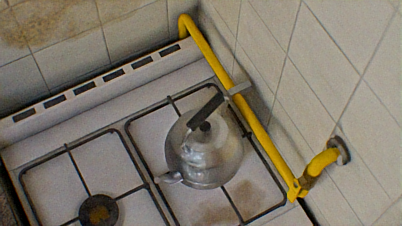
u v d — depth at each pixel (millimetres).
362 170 917
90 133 1293
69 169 1259
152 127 1307
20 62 1162
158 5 1235
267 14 983
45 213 1215
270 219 1217
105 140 1291
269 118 1208
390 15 670
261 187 1248
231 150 1125
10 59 1139
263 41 1052
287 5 899
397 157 799
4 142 1256
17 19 1055
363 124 846
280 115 1142
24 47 1130
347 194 1014
